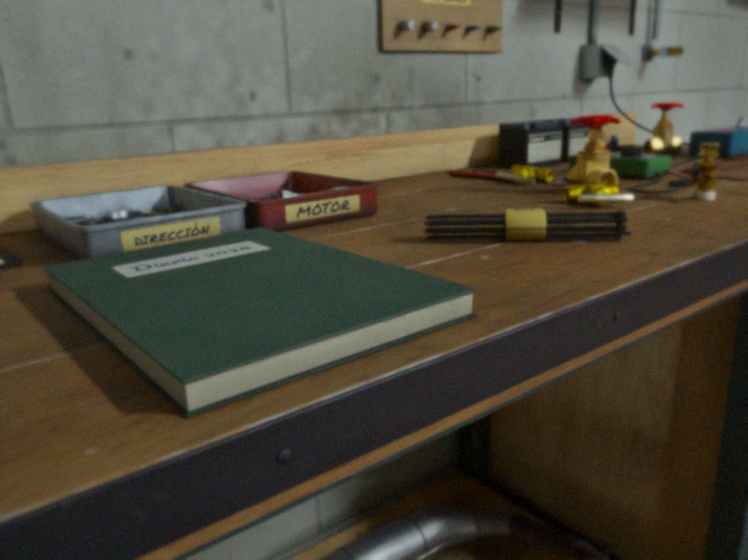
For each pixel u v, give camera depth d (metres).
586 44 1.433
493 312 0.449
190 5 0.879
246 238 0.614
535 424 1.285
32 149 0.797
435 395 0.381
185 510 0.291
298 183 0.968
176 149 0.909
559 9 1.346
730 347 0.939
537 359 0.439
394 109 1.136
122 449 0.291
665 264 0.549
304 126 1.030
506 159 1.223
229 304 0.422
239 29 0.929
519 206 0.837
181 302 0.429
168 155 0.884
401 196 0.952
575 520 1.252
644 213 0.763
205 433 0.302
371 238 0.688
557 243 0.636
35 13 0.769
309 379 0.355
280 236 0.617
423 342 0.400
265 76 0.970
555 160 1.244
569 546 1.022
